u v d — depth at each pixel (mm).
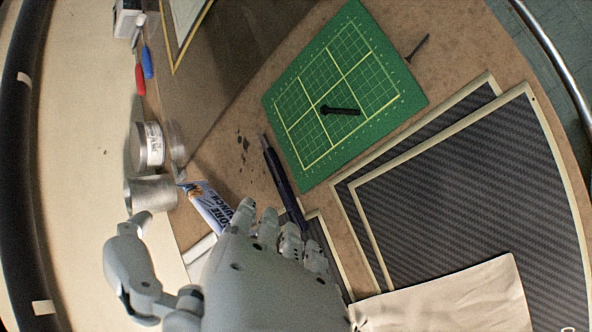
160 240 677
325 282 167
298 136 352
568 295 159
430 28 231
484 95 208
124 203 654
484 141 213
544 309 175
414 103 251
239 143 440
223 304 97
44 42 620
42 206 497
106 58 769
